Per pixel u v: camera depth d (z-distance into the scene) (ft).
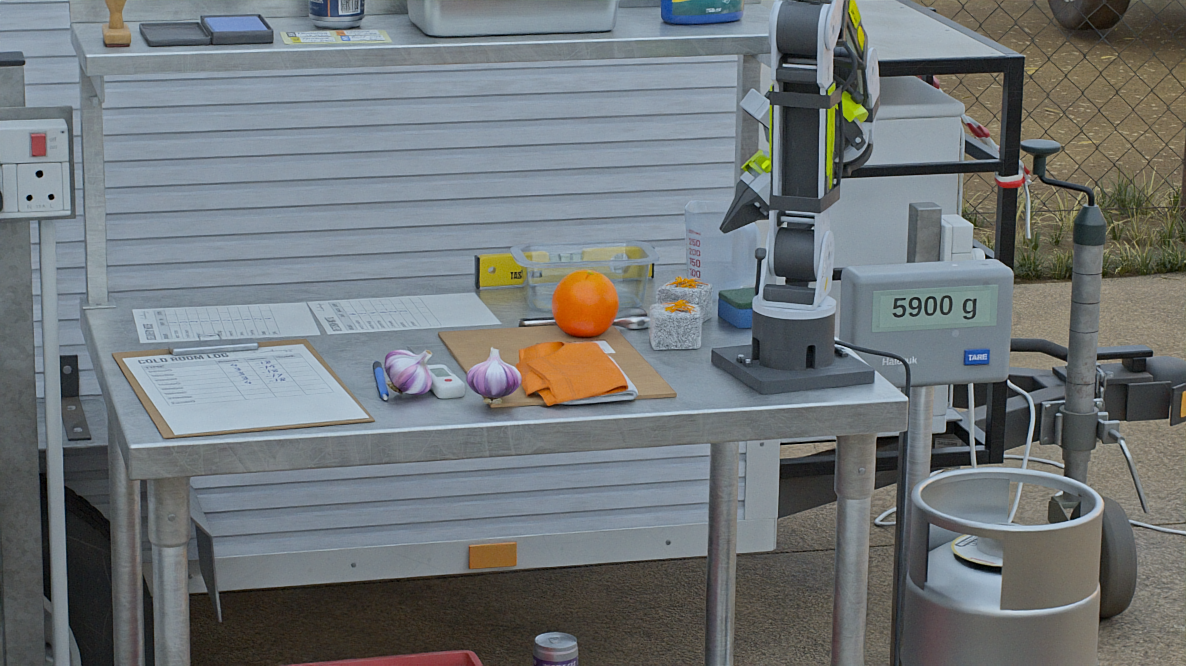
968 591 12.104
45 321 12.374
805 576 17.423
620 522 14.561
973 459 15.777
